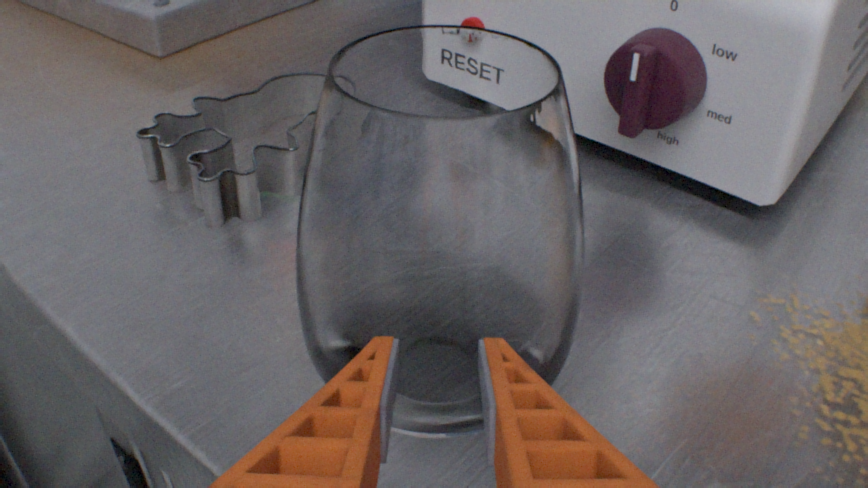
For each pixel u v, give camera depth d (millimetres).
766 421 243
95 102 435
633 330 280
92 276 304
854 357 265
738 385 257
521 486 91
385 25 527
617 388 257
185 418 245
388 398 127
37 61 492
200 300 293
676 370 264
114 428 360
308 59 479
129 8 484
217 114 382
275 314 287
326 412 116
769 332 278
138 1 493
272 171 346
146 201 349
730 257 316
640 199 351
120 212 342
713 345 273
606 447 102
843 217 342
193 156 333
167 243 323
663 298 295
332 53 487
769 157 313
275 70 466
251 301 293
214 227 332
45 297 293
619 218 339
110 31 511
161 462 266
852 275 306
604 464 100
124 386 257
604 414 248
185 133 347
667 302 293
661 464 231
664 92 308
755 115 309
